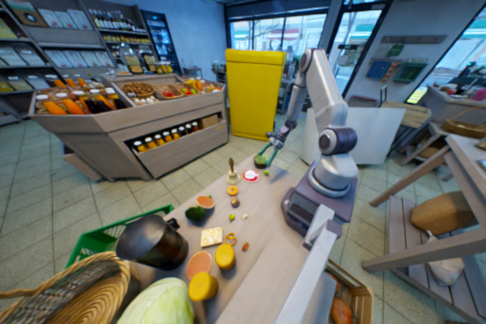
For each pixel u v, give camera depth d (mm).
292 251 337
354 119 1570
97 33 3000
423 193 1628
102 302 344
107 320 267
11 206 1290
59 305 332
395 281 975
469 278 805
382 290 934
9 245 1047
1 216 1214
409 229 1022
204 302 356
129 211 1300
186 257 428
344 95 3765
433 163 984
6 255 998
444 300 737
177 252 372
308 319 252
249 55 1636
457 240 570
